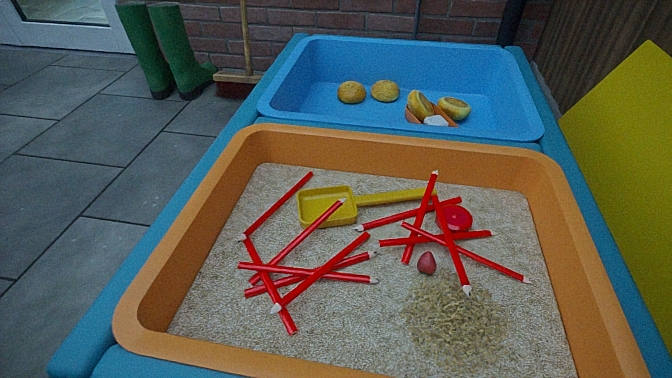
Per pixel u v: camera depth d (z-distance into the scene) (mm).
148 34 1422
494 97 819
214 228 491
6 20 1922
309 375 303
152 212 1079
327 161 597
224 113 1494
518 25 1374
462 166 554
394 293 432
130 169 1229
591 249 398
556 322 404
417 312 414
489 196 554
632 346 319
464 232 488
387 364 372
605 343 330
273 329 400
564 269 419
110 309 353
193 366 313
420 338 387
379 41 849
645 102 709
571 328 390
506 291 434
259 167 610
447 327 401
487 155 532
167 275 395
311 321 407
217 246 486
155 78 1519
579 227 422
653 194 615
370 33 1566
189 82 1532
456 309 415
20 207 1098
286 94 733
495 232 496
